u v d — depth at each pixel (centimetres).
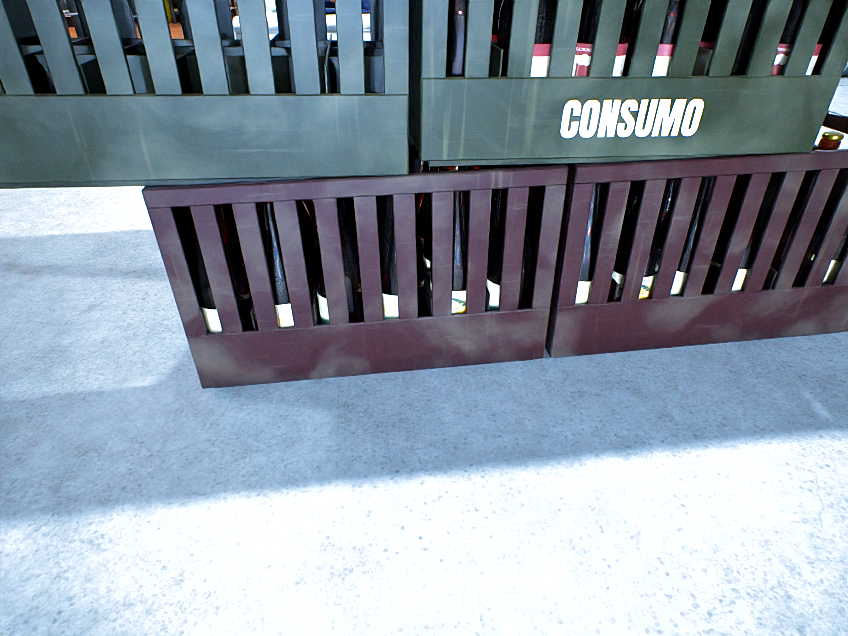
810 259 85.8
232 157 62.8
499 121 64.4
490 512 62.5
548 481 66.2
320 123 62.0
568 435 72.6
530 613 52.8
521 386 81.1
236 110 60.2
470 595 54.3
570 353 85.1
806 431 72.6
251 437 73.1
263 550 58.9
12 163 60.3
